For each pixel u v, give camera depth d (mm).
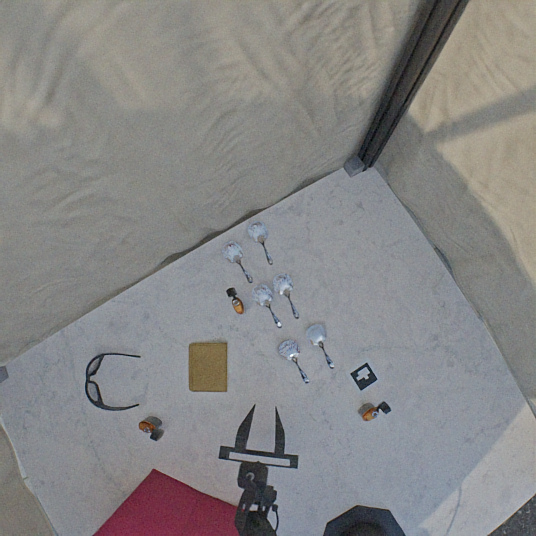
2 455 569
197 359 649
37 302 517
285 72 354
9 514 490
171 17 221
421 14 351
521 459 592
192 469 608
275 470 607
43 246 392
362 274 706
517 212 443
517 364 608
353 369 656
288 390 648
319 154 655
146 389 649
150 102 293
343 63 402
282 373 657
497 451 601
